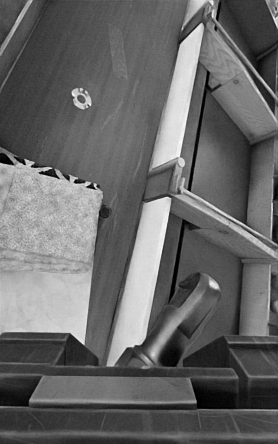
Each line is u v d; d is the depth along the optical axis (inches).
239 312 33.52
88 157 19.29
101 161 19.97
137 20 25.14
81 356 4.17
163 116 25.61
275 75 44.29
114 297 18.85
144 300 16.68
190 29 27.69
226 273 32.29
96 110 20.41
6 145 15.77
